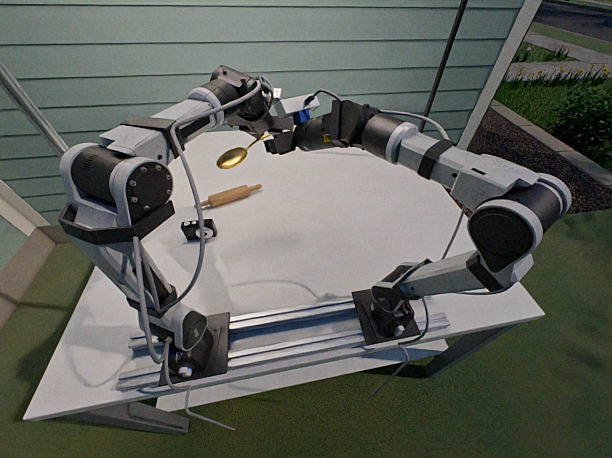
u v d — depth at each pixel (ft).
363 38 3.715
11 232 4.585
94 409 1.817
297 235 2.652
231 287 2.228
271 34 3.486
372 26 3.632
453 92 4.590
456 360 3.169
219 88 1.245
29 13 2.940
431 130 5.095
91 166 0.872
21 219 4.769
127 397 1.670
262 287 2.237
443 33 3.859
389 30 3.704
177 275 2.294
